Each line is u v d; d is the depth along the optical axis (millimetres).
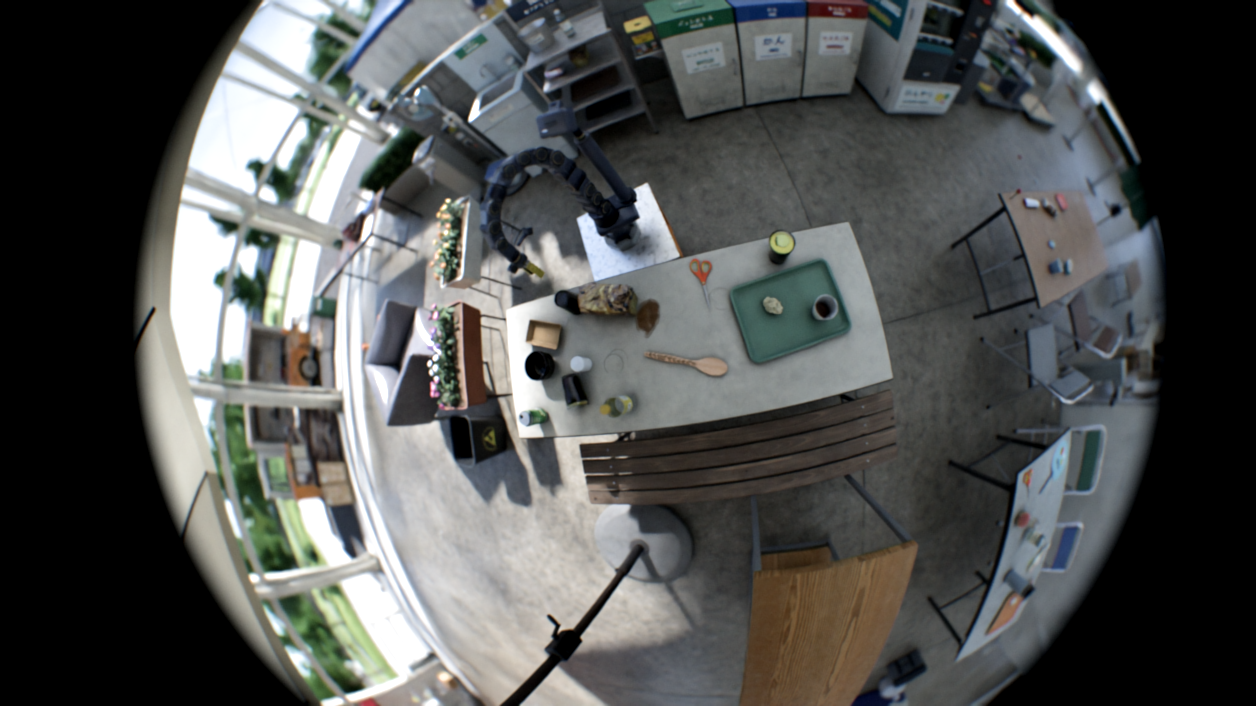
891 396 1005
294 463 2127
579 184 878
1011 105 853
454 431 1758
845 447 1036
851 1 786
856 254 893
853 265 892
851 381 843
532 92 1559
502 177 678
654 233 1261
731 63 1414
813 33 1094
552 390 1156
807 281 933
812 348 901
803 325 918
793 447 1108
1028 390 677
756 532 829
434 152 1871
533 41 1165
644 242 1268
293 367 3298
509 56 1377
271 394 1884
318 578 1307
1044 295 528
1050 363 599
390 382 1705
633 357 1077
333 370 3553
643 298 1101
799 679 414
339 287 3898
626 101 1839
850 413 1055
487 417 1893
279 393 2053
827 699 325
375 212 2176
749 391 942
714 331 1008
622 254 1290
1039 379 588
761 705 404
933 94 1107
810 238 952
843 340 872
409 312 1893
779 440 1131
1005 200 645
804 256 951
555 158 765
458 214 1750
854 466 1006
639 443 1304
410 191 2949
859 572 489
